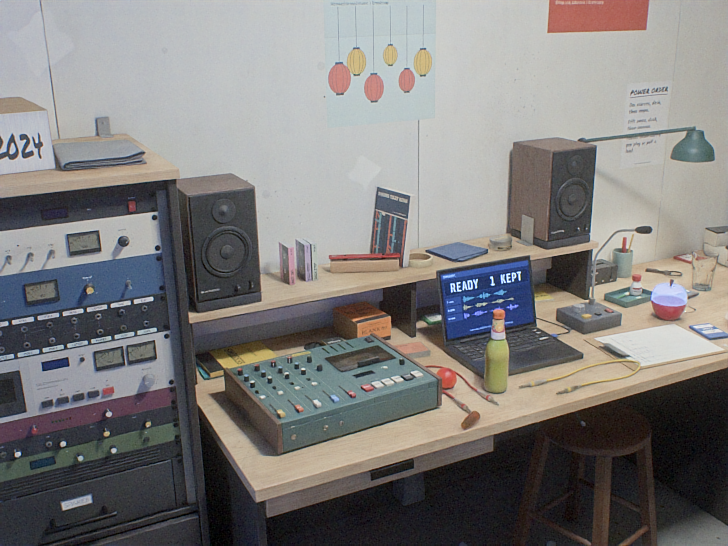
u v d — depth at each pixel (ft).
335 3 7.399
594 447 7.629
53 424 5.657
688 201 10.164
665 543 8.849
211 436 6.690
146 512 6.166
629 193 9.685
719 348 7.589
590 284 9.277
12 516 5.709
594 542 7.819
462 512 9.450
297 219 7.865
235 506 6.323
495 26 8.229
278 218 7.774
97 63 6.672
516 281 7.920
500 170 8.761
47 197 5.201
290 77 7.431
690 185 10.099
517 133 8.722
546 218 8.287
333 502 9.687
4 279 5.241
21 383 5.585
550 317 8.436
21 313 5.349
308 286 7.468
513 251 8.366
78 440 5.771
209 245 6.722
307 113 7.602
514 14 8.288
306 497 5.886
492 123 8.544
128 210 5.461
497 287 7.838
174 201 5.506
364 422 6.268
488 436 6.510
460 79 8.224
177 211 5.534
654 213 9.962
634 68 9.179
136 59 6.797
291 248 7.407
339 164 7.896
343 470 5.853
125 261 5.556
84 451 5.814
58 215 5.274
